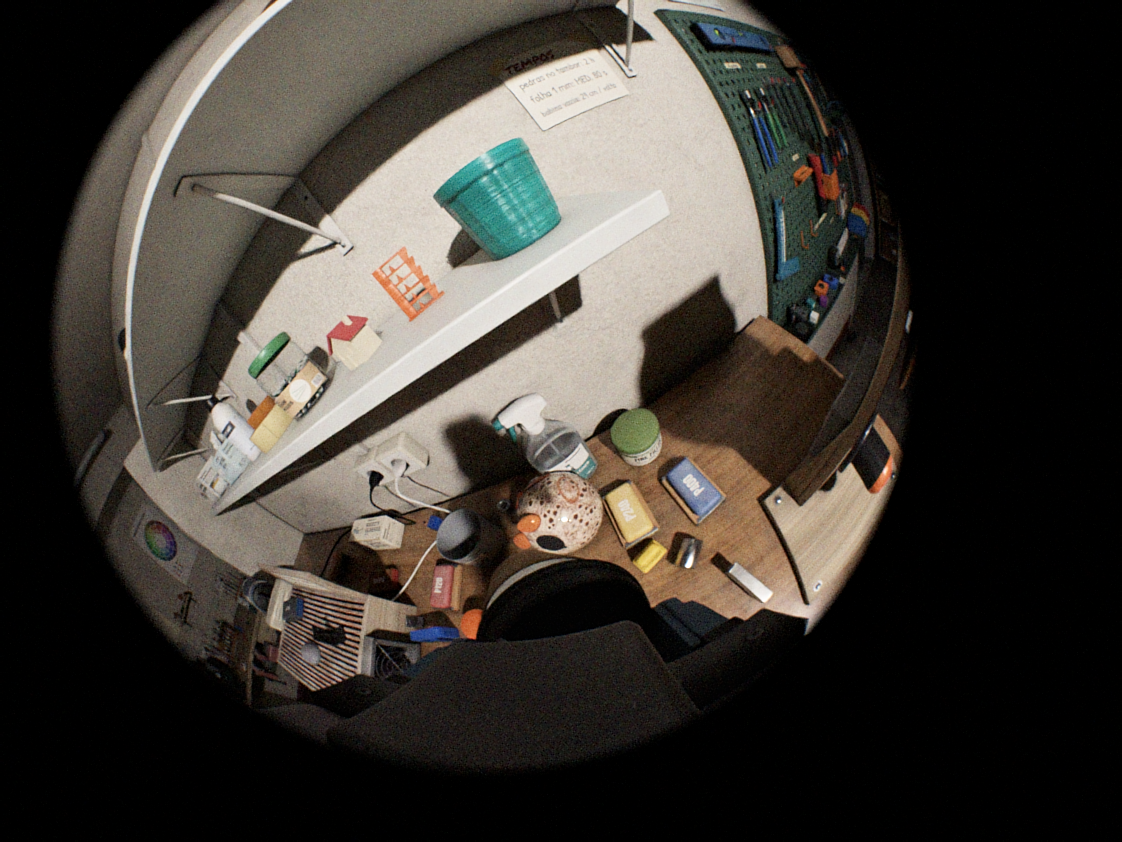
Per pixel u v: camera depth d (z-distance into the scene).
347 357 0.267
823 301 0.296
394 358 0.195
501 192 0.179
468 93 0.250
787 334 0.306
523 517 0.322
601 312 0.409
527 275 0.158
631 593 0.052
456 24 0.149
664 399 0.459
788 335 0.302
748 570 0.133
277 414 0.313
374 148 0.280
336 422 0.211
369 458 0.505
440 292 0.270
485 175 0.171
